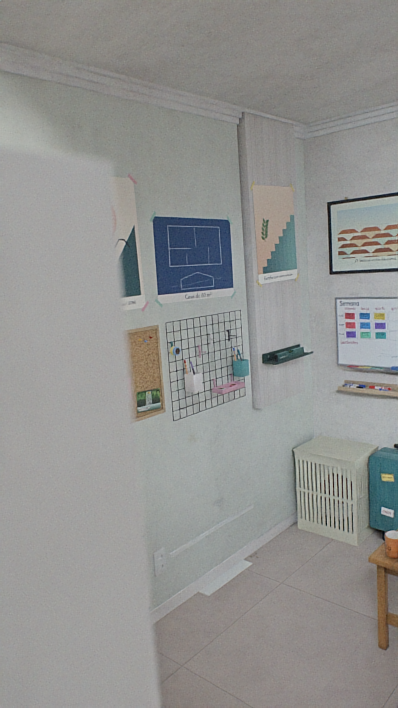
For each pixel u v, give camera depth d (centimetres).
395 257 331.6
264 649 255.9
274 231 330.9
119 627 19.3
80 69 224.9
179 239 279.7
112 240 18.2
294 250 348.4
